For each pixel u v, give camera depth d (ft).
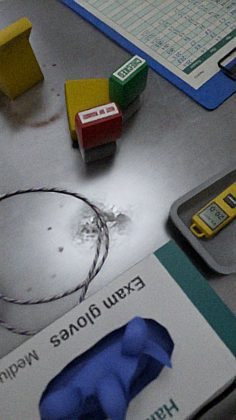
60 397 0.867
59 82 1.711
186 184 1.491
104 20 1.871
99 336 1.030
